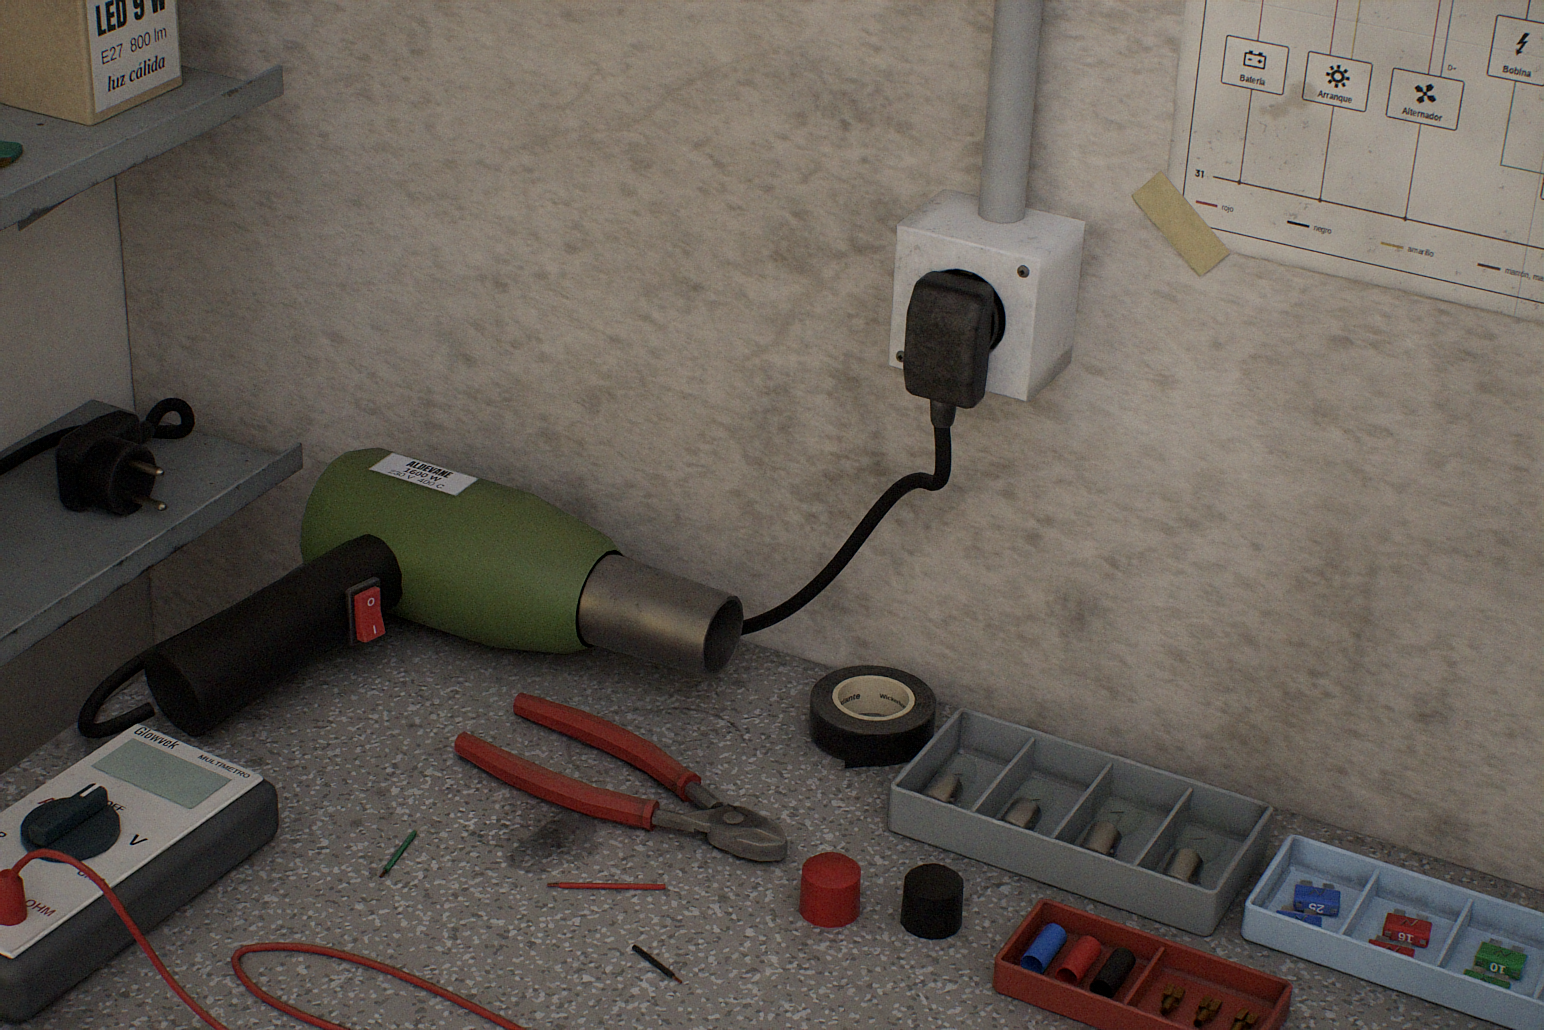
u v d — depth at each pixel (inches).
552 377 52.81
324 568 50.77
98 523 52.96
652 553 53.43
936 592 50.49
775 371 50.19
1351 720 47.32
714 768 49.12
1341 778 47.91
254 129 53.88
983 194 45.60
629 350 51.63
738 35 47.60
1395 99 42.28
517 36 49.88
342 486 52.13
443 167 51.98
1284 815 48.38
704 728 50.24
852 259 48.37
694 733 50.08
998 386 45.76
